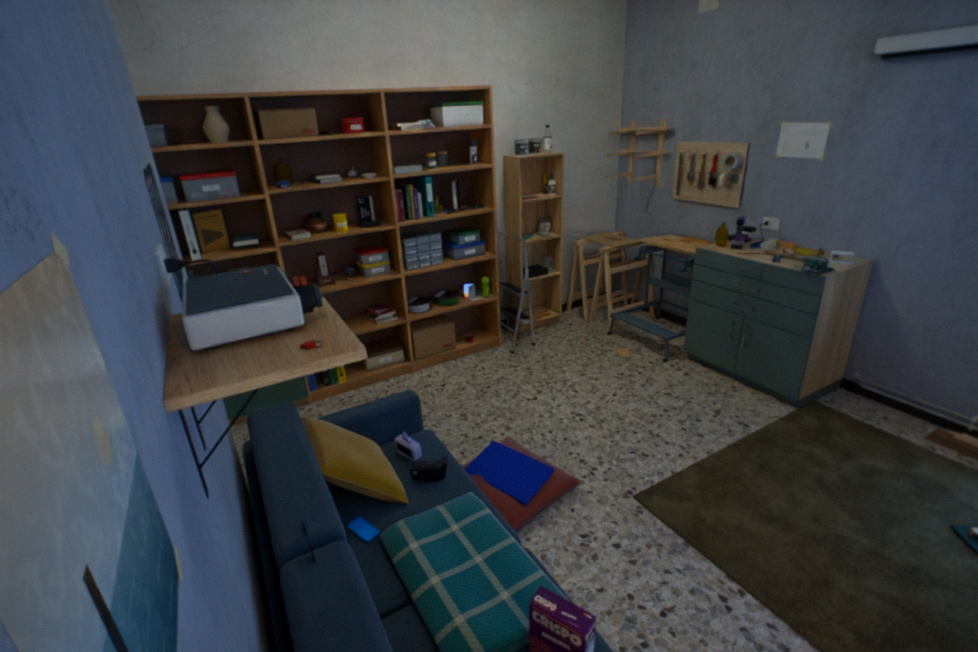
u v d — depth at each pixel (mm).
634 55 4147
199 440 985
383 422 2278
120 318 573
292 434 1764
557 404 3288
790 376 3028
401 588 1572
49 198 424
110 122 891
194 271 3139
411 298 3861
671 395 3311
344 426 2188
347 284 3351
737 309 3245
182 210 2848
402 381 3695
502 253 4259
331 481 1749
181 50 2783
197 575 633
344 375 3544
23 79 438
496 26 3617
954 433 2735
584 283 4499
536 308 4536
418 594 1511
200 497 816
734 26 3370
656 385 3439
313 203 3361
